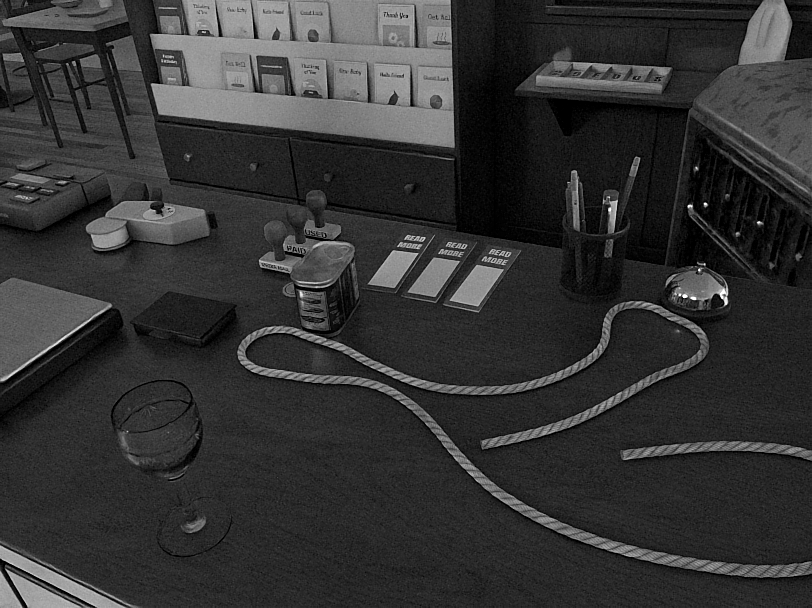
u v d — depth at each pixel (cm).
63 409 79.1
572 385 77.1
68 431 76.0
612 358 80.6
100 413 78.2
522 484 65.8
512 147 252.2
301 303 85.4
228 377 82.1
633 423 71.6
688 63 212.7
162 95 270.0
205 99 261.5
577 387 76.8
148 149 419.2
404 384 79.0
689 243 170.2
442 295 94.0
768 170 133.1
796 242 128.3
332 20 234.2
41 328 85.7
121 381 82.8
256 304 95.1
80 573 60.6
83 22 368.7
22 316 88.3
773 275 136.7
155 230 110.5
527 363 80.8
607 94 198.5
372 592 57.3
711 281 84.4
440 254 102.9
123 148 423.5
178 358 85.9
